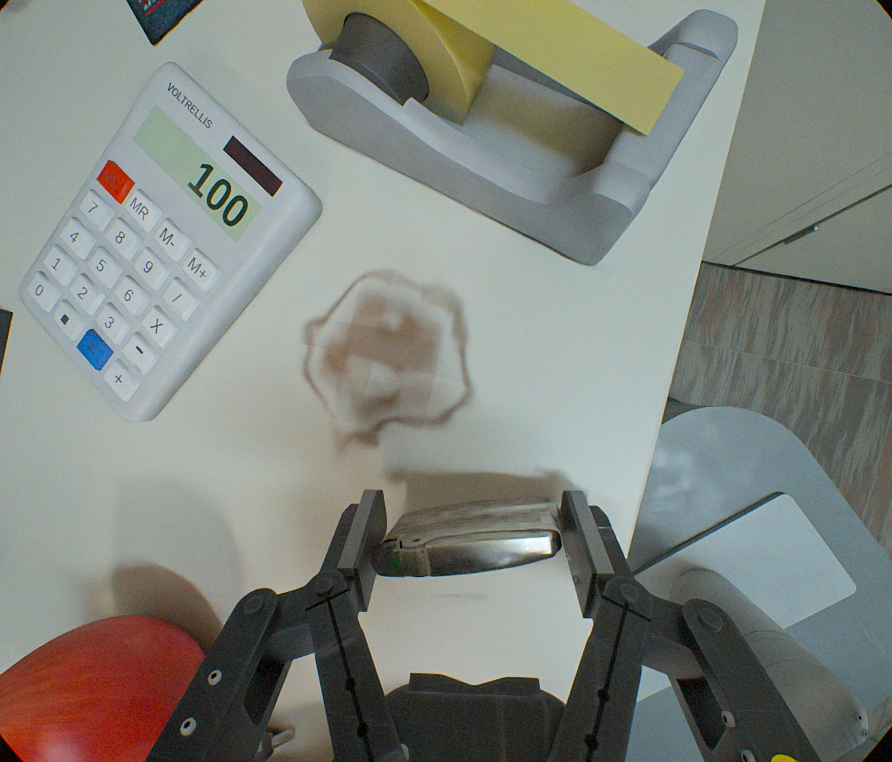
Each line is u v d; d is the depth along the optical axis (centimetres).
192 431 18.9
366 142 15.8
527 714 8.1
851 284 70.0
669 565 52.7
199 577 18.7
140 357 17.5
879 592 49.4
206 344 18.0
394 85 12.3
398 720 8.1
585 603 11.7
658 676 52.7
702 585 48.7
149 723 13.9
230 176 16.5
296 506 17.9
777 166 44.9
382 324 17.2
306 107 15.7
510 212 14.7
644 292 15.5
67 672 13.5
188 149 16.9
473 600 16.4
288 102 18.3
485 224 16.6
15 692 12.9
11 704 12.6
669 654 9.8
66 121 20.4
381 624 17.1
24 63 21.0
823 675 33.3
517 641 16.1
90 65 20.2
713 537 51.9
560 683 15.8
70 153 20.4
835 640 50.1
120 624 15.7
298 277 18.0
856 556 49.9
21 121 21.0
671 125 10.3
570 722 7.5
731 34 10.0
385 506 15.4
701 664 9.0
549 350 16.1
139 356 17.5
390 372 17.1
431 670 16.7
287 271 18.1
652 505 54.1
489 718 8.1
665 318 15.3
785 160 43.7
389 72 12.1
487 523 13.4
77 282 18.1
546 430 16.0
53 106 20.6
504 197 13.7
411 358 17.0
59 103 20.5
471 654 16.4
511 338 16.3
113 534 19.5
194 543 18.7
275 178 16.1
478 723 8.0
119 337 17.8
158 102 17.2
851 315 76.1
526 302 16.2
